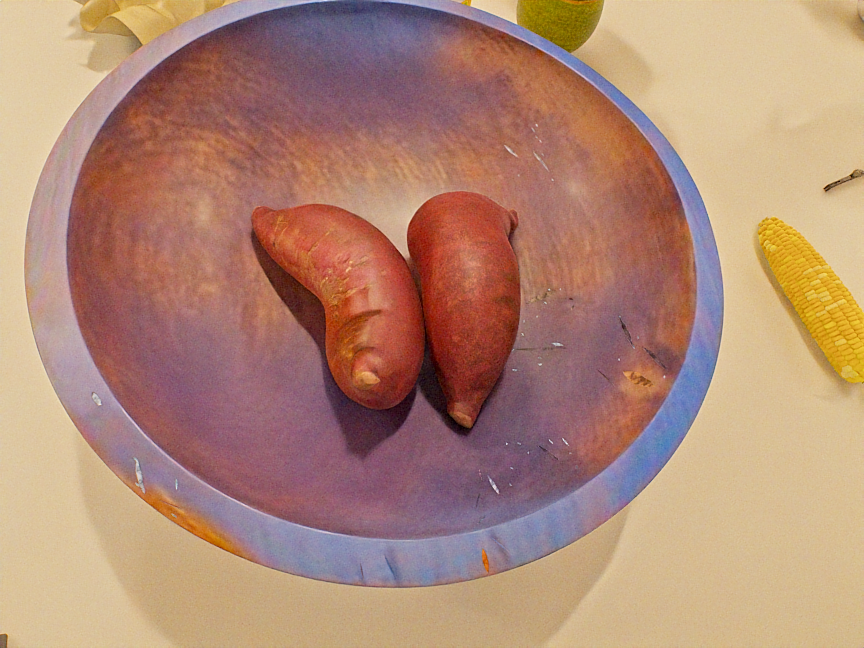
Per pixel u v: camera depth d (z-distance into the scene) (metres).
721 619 0.424
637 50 0.683
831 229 0.609
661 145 0.392
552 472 0.313
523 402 0.368
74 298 0.286
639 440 0.297
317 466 0.321
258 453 0.312
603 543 0.434
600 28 0.690
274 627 0.379
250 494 0.277
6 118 0.510
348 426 0.352
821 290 0.519
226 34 0.380
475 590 0.407
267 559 0.254
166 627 0.370
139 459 0.260
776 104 0.681
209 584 0.383
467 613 0.400
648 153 0.392
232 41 0.386
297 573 0.254
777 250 0.548
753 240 0.585
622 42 0.685
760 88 0.689
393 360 0.312
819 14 0.773
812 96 0.697
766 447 0.489
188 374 0.327
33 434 0.406
